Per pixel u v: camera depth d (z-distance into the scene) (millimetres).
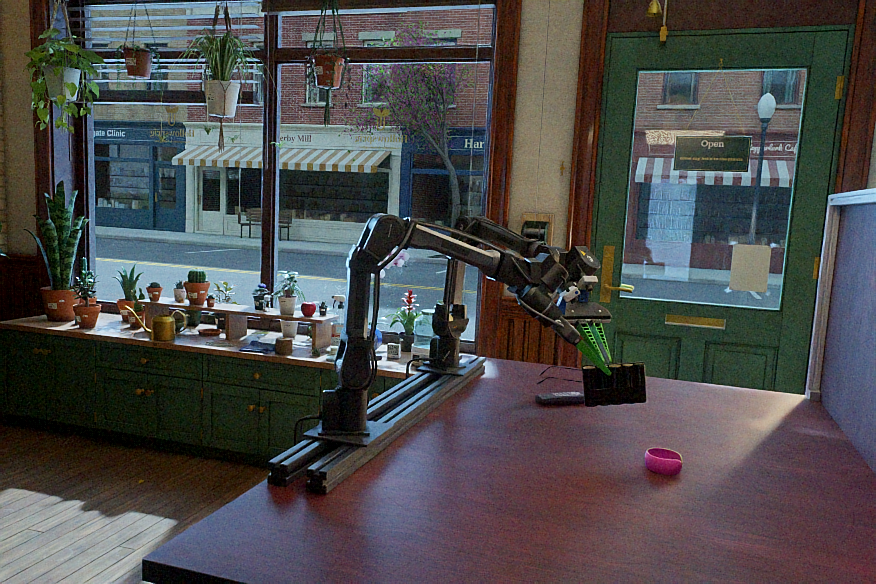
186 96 3926
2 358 3913
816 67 2928
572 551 1064
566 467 1408
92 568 2549
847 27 2882
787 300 3047
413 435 1554
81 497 3120
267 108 3742
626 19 3128
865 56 2856
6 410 3943
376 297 1356
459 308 2010
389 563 1001
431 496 1235
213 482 3337
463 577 974
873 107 2863
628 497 1276
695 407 1902
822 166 2956
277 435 3445
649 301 3226
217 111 3008
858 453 1596
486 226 1861
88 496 3132
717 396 2032
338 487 1255
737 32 3002
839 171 2920
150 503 3088
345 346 1436
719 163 3049
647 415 1802
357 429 1403
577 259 1659
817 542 1142
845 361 1790
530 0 3243
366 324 1392
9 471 3370
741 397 2036
